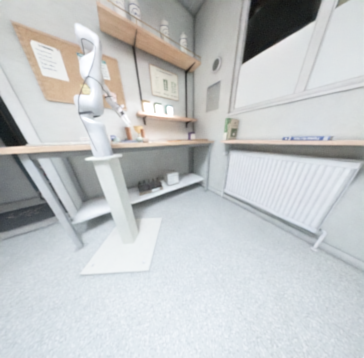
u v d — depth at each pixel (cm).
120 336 46.4
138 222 108.7
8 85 71.7
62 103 88.4
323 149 70.3
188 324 49.1
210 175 168.7
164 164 165.7
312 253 78.1
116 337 46.2
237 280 64.0
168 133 154.4
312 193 73.4
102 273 68.1
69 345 44.6
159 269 70.1
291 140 70.5
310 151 75.2
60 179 100.3
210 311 52.7
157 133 144.6
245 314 51.6
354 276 64.9
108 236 93.4
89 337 46.3
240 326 48.4
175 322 49.7
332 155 67.8
